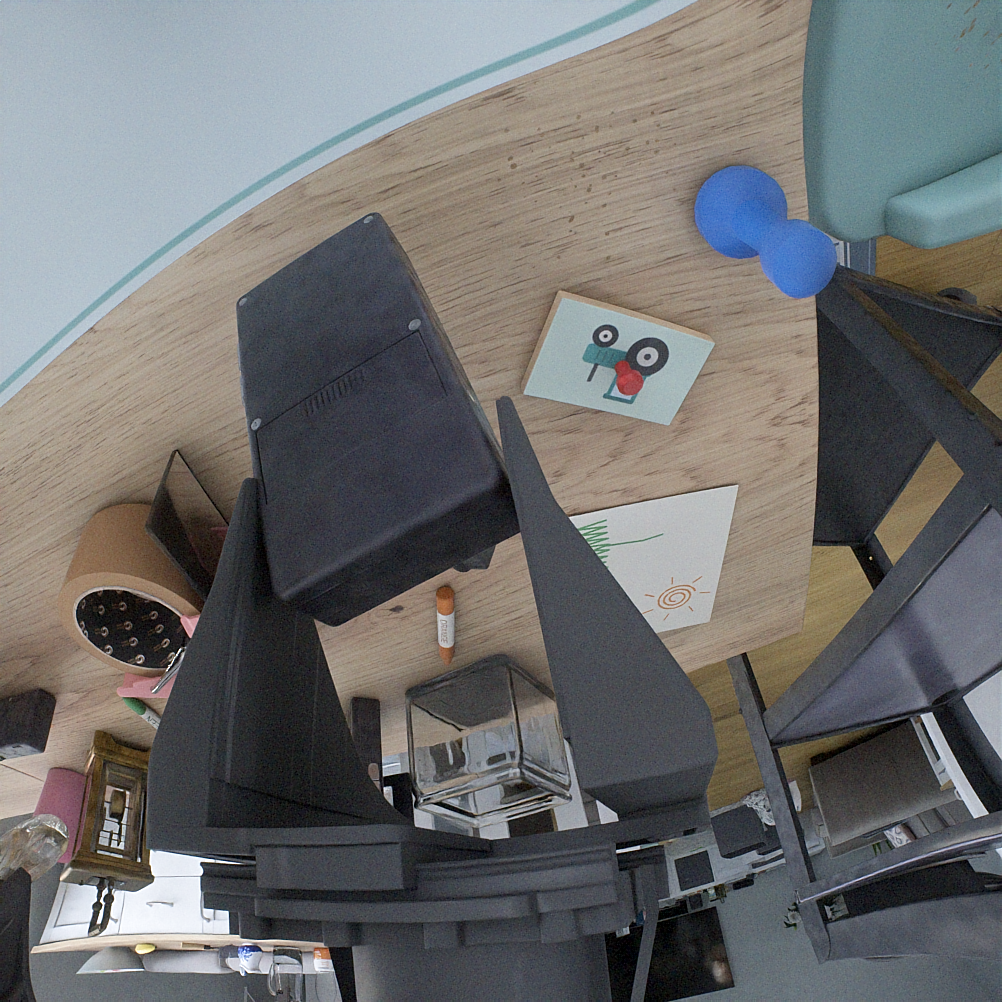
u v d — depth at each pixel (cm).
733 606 45.2
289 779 12.8
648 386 28.3
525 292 24.9
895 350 64.8
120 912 194.4
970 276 102.1
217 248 21.3
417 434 12.7
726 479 34.7
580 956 10.2
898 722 331.5
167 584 28.3
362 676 46.5
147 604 35.8
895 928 60.5
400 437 12.9
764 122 19.2
